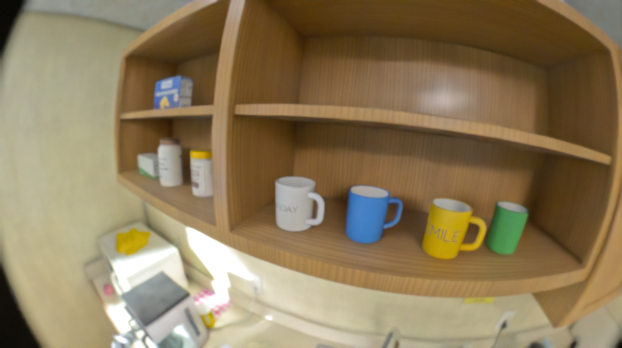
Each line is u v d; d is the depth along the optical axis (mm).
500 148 457
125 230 789
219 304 803
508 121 439
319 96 591
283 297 750
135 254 648
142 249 705
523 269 231
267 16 379
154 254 708
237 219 393
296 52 544
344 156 593
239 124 371
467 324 534
